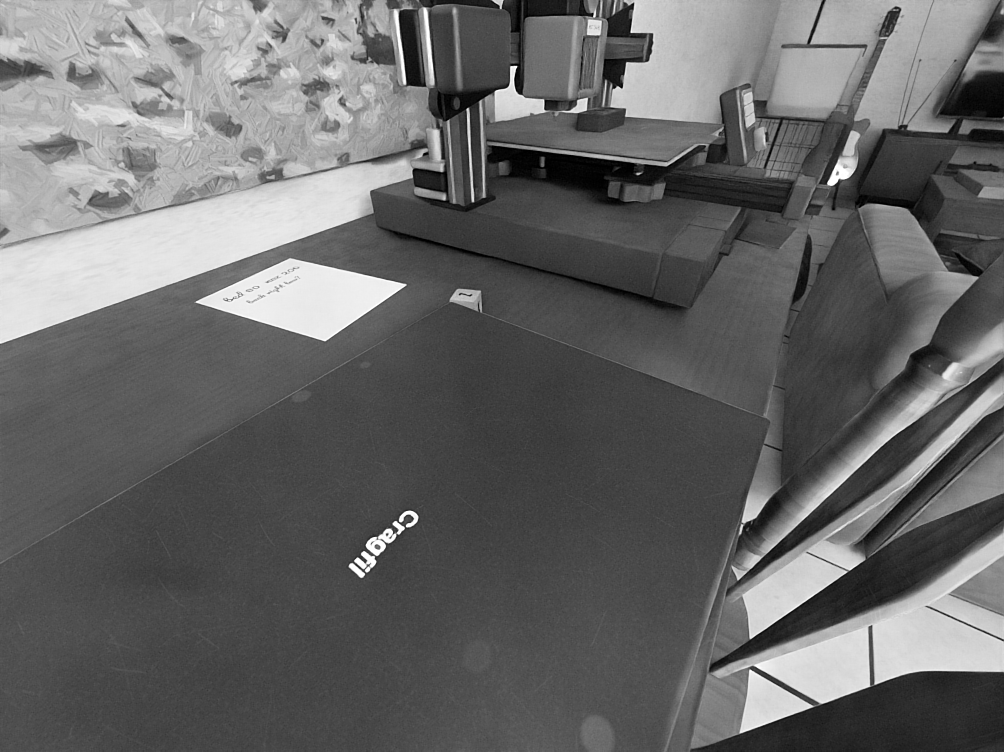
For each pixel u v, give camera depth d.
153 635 0.137
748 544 0.453
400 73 0.294
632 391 0.234
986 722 0.153
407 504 0.176
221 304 0.358
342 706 0.122
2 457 0.226
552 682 0.127
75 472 0.218
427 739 0.116
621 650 0.134
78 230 0.349
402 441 0.204
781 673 0.779
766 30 2.701
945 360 0.299
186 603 0.145
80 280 0.360
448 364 0.253
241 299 0.366
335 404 0.225
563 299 0.367
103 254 0.367
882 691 0.203
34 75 0.290
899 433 0.302
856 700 0.215
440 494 0.180
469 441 0.204
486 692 0.125
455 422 0.214
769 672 0.780
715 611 0.165
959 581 0.208
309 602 0.145
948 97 2.516
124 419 0.249
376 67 0.502
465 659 0.132
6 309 0.330
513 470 0.190
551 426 0.212
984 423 0.682
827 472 0.374
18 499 0.205
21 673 0.128
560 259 0.375
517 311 0.350
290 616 0.141
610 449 0.200
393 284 0.389
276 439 0.205
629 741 0.116
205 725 0.119
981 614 0.860
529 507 0.175
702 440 0.205
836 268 1.165
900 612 0.231
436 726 0.119
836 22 2.739
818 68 2.895
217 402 0.260
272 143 0.433
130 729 0.118
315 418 0.216
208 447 0.201
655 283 0.341
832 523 0.326
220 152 0.398
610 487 0.183
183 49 0.351
